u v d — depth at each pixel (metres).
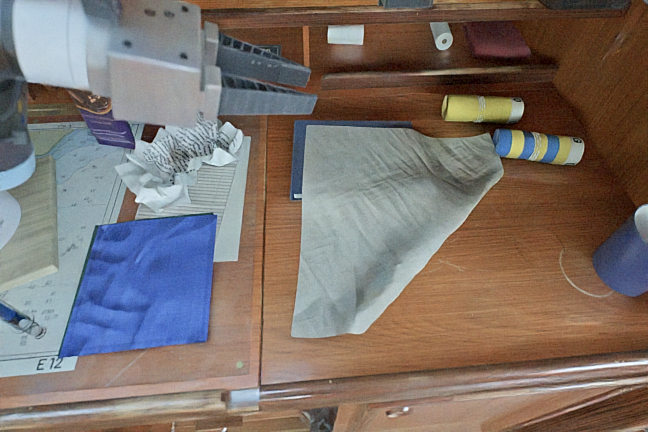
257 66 0.352
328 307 0.469
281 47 0.800
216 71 0.300
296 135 0.622
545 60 0.773
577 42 0.682
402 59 0.784
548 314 0.471
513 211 0.563
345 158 0.593
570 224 0.551
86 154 0.611
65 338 0.438
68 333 0.441
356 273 0.494
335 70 0.757
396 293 0.467
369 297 0.458
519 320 0.466
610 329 0.462
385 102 0.703
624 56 0.585
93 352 0.428
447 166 0.611
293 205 0.561
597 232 0.544
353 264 0.503
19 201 0.532
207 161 0.585
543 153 0.592
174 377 0.420
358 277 0.490
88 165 0.598
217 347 0.440
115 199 0.560
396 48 0.807
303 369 0.428
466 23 0.835
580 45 0.675
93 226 0.532
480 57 0.777
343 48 0.803
